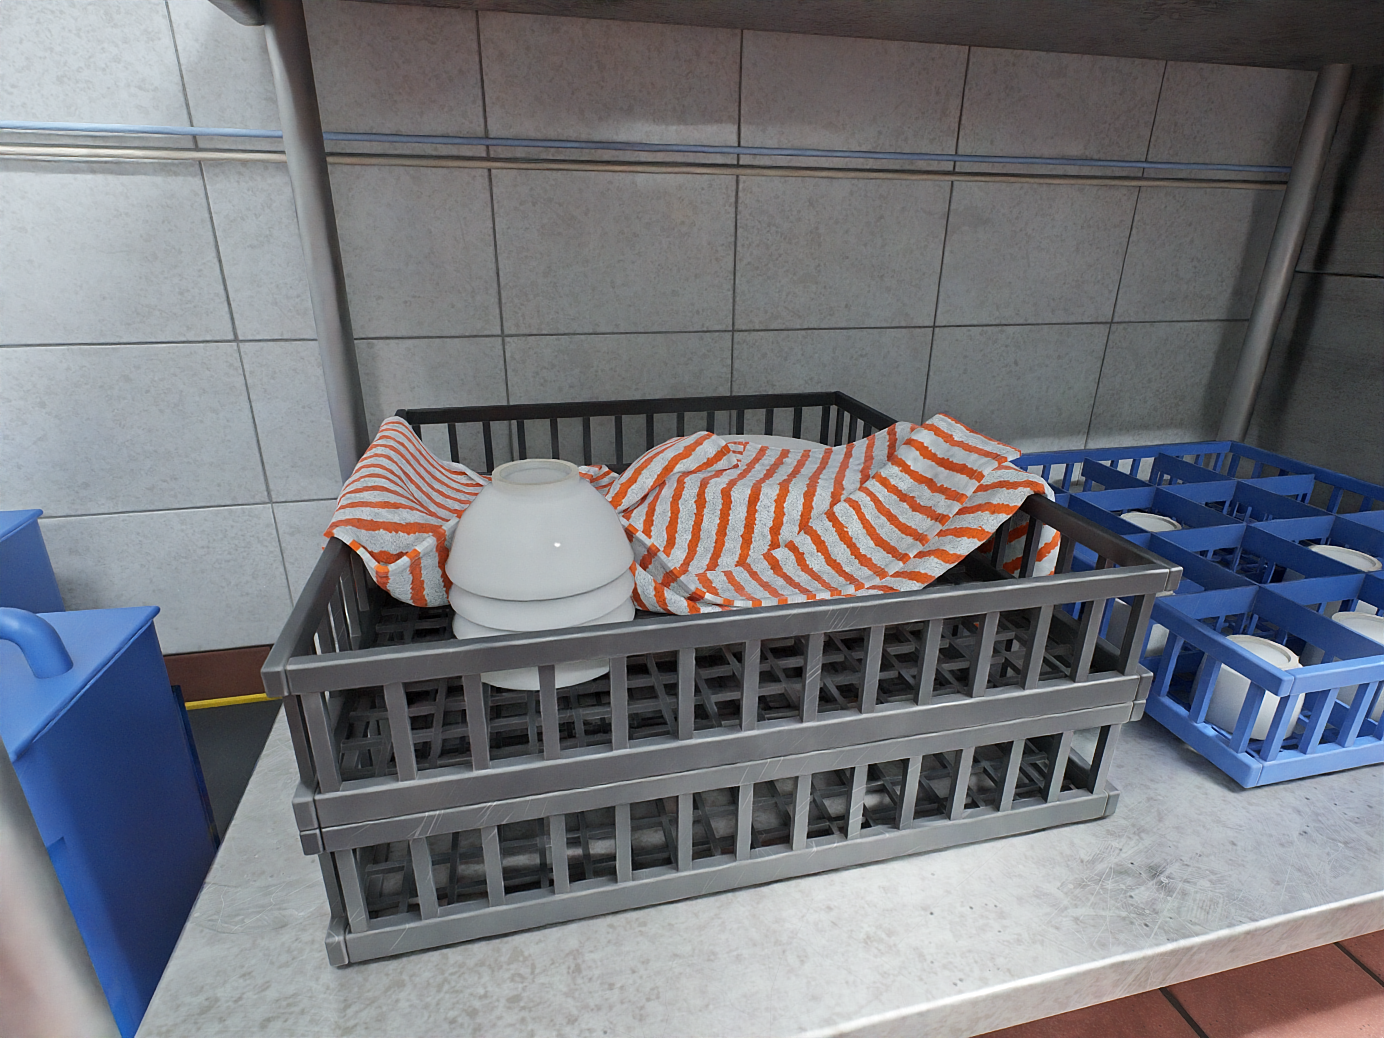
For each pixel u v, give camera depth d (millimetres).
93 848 528
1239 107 1072
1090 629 448
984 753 582
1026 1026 657
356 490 538
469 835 498
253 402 907
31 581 805
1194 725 578
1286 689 509
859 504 636
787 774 430
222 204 827
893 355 1084
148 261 830
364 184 852
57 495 893
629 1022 384
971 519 572
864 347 1069
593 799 404
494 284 923
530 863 477
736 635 387
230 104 797
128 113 780
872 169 983
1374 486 886
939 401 1129
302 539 980
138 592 955
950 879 470
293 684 340
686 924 438
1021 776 558
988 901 455
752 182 952
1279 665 575
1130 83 1022
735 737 412
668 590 546
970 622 560
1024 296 1100
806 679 411
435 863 467
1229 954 444
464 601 473
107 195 800
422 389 948
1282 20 795
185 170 809
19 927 252
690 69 888
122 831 563
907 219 1017
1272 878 474
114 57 761
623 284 959
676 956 419
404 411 776
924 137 982
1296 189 1064
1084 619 450
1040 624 437
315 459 947
